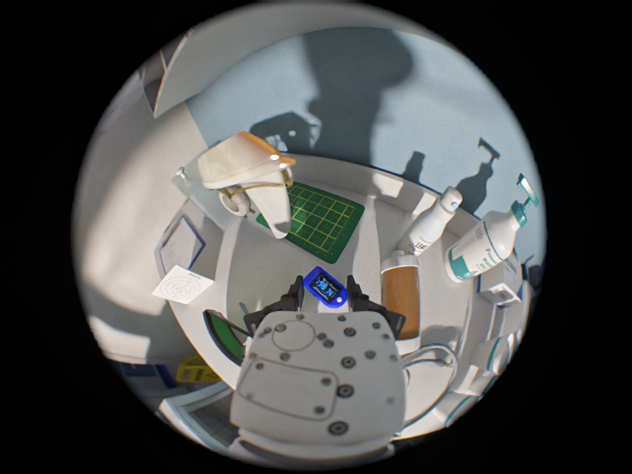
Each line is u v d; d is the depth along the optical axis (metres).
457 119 0.060
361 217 0.235
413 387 0.068
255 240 0.240
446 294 0.135
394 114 0.124
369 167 0.232
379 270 0.183
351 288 0.135
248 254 0.227
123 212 0.161
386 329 0.069
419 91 0.069
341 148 0.229
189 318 0.168
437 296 0.139
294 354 0.057
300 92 0.154
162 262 0.246
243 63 0.099
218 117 0.257
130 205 0.188
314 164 0.260
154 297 0.328
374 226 0.222
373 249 0.201
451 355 0.068
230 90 0.168
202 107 0.224
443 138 0.101
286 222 0.170
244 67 0.110
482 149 0.055
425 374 0.075
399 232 0.209
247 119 0.245
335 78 0.113
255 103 0.197
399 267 0.135
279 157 0.092
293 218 0.250
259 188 0.130
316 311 0.167
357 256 0.200
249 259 0.222
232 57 0.065
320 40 0.050
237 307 0.180
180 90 0.076
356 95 0.127
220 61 0.061
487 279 0.090
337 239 0.217
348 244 0.212
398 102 0.104
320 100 0.158
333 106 0.160
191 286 0.171
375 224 0.224
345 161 0.250
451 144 0.098
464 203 0.144
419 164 0.165
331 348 0.060
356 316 0.088
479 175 0.087
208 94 0.177
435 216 0.108
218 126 0.292
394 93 0.095
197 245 0.252
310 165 0.267
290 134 0.249
